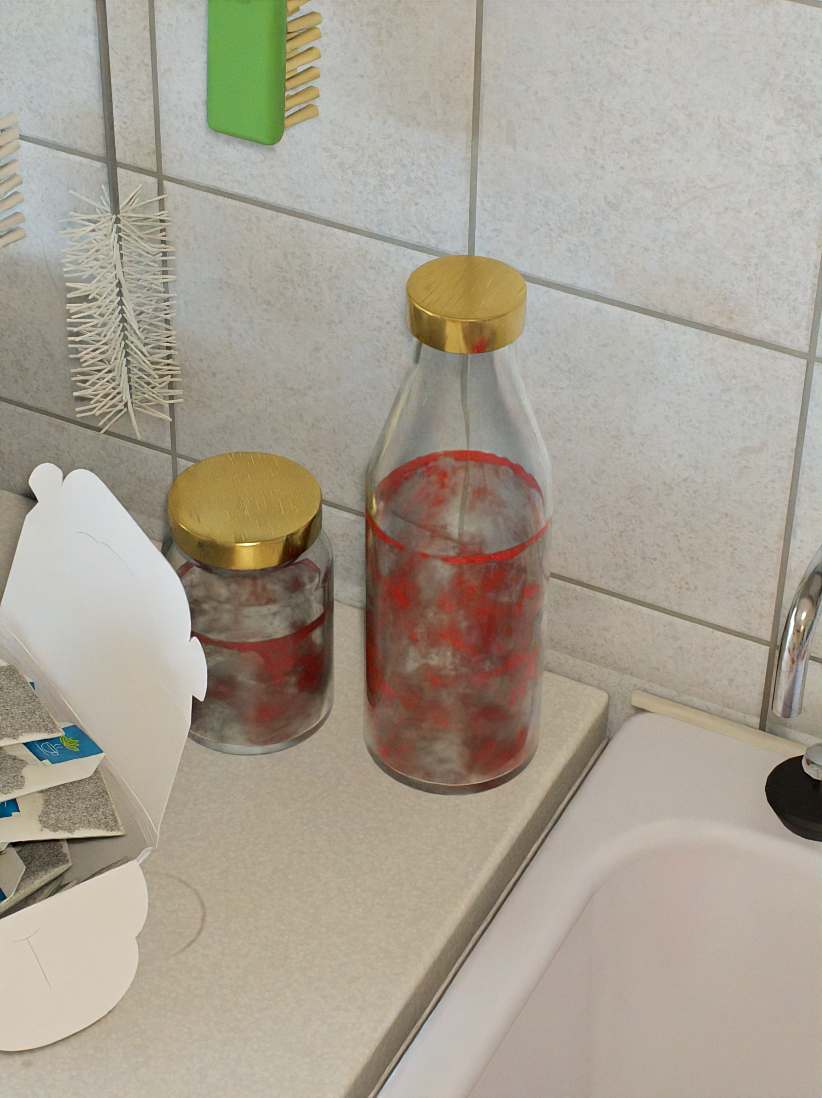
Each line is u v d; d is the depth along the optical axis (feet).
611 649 3.897
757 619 3.740
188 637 3.124
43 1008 3.120
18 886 3.274
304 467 3.974
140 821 3.280
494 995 3.449
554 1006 3.611
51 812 3.216
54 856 3.294
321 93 3.566
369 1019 3.413
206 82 3.645
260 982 3.460
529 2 3.338
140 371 3.796
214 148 3.704
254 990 3.449
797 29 3.190
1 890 3.253
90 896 3.187
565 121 3.414
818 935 3.720
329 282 3.747
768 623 3.736
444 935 3.537
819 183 3.296
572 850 3.661
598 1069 3.848
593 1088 3.853
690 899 3.769
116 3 3.639
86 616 3.306
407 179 3.583
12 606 3.445
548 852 3.657
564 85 3.384
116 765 3.306
